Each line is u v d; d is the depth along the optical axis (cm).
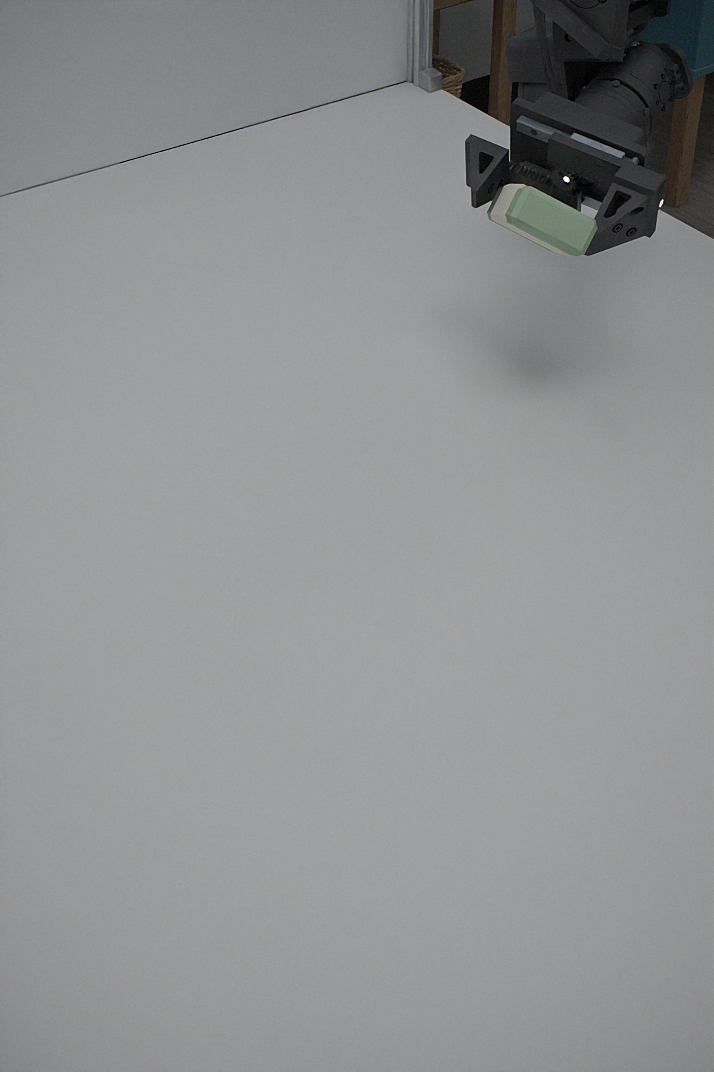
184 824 83.8
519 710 90.4
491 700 91.0
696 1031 73.7
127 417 114.4
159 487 107.6
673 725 89.4
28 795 85.5
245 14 147.6
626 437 112.1
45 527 104.1
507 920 78.7
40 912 79.3
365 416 114.3
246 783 86.0
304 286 129.5
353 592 98.7
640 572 100.2
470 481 108.0
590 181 108.5
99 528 104.0
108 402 115.9
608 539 102.8
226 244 135.3
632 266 131.9
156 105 147.2
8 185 142.5
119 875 81.1
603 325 124.3
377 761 87.3
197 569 100.6
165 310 126.5
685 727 89.3
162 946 77.6
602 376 118.4
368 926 78.5
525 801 84.9
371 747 88.1
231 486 107.6
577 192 107.7
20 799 85.2
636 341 122.4
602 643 94.9
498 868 81.3
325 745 88.3
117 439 112.2
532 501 106.1
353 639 95.3
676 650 94.4
